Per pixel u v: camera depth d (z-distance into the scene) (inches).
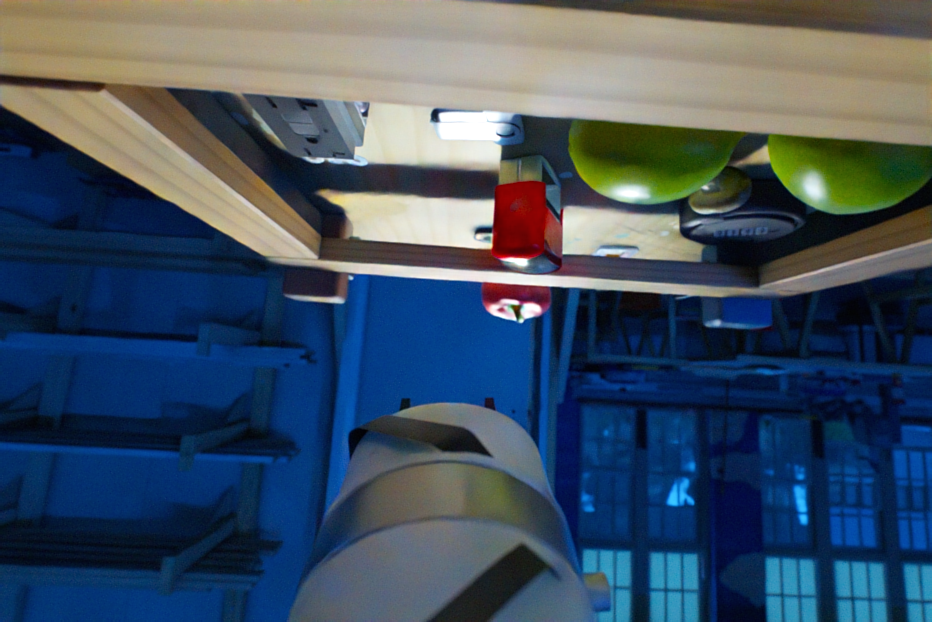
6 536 61.03
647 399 224.76
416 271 15.09
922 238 9.39
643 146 6.65
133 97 6.10
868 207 7.19
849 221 12.07
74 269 71.30
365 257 14.35
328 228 16.31
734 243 16.86
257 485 67.36
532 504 4.61
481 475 4.63
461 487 4.41
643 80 4.77
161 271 73.33
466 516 4.07
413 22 4.15
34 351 65.22
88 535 62.93
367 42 4.44
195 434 55.10
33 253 59.18
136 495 67.81
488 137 9.78
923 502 231.79
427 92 5.20
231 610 64.49
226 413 70.22
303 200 14.44
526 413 53.07
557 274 14.52
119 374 70.50
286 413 70.58
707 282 14.68
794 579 220.73
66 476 67.84
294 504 68.51
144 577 53.60
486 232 17.08
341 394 65.77
